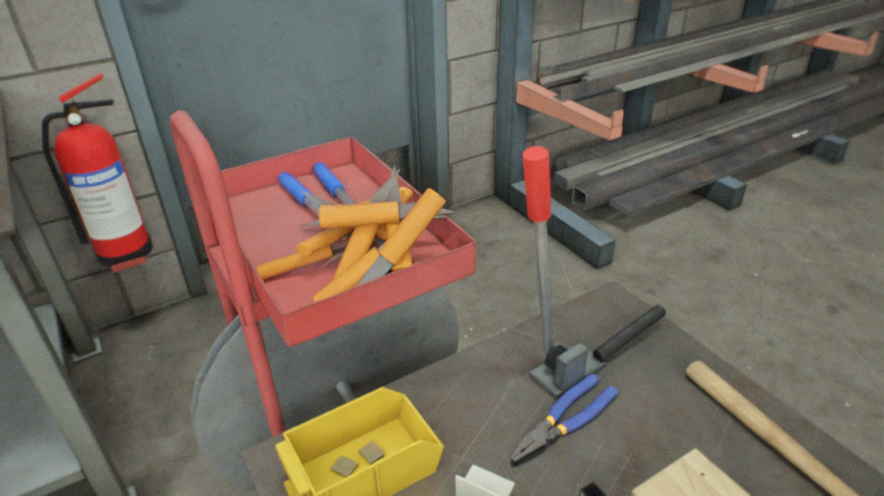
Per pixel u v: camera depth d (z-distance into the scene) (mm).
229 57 1954
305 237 1067
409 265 905
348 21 2103
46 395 1216
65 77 1607
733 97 3115
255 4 1920
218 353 1053
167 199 1899
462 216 2504
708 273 2172
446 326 1332
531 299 2075
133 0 1743
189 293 2103
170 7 1800
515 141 2413
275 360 1125
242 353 1078
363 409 847
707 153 2576
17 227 1620
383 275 895
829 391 1729
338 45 2125
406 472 793
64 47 1575
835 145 2761
